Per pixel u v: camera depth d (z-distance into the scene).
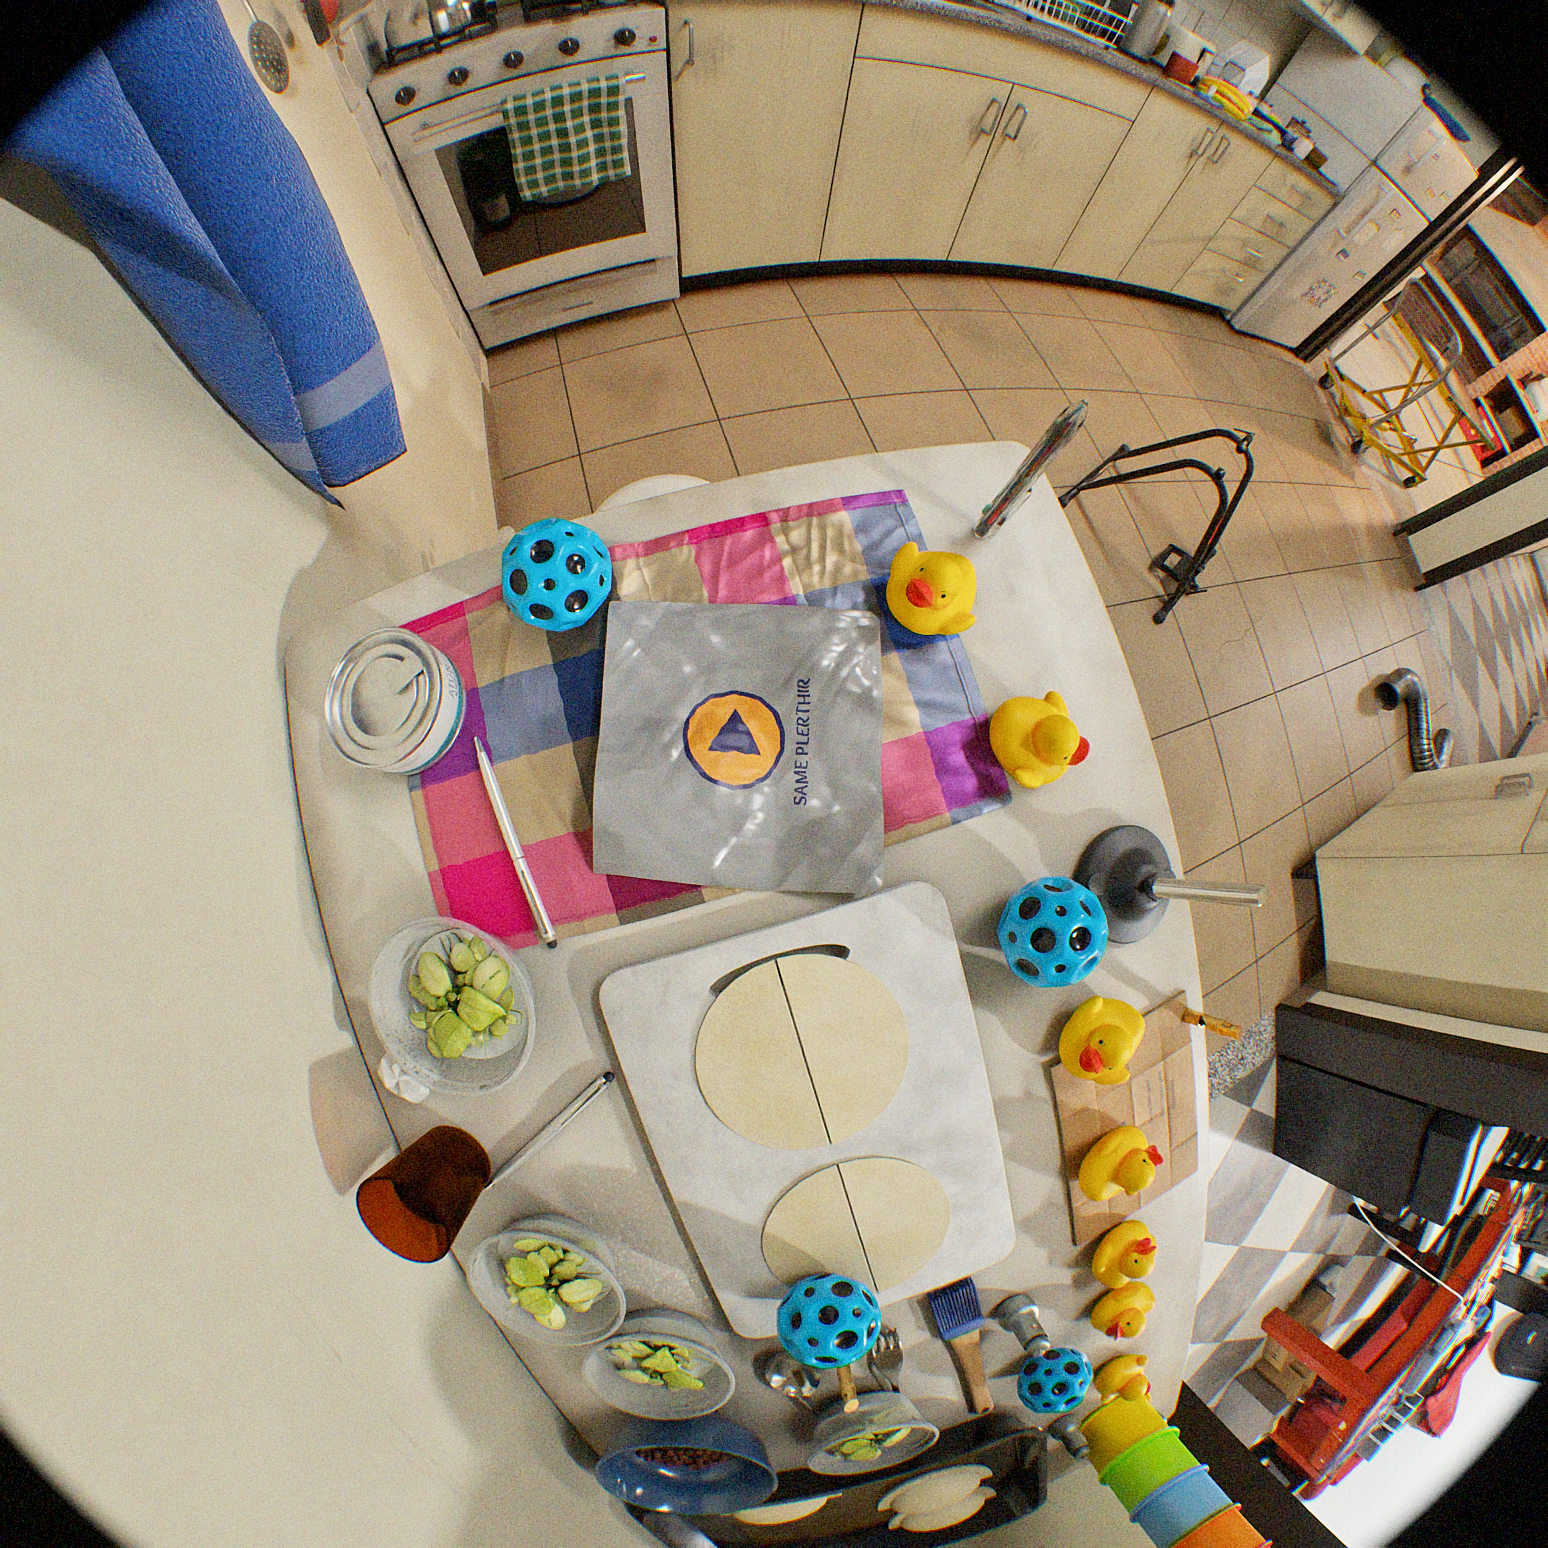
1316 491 1.282
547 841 0.323
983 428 1.202
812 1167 0.301
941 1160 0.304
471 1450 0.180
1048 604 0.352
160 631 0.212
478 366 1.059
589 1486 0.239
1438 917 0.647
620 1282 0.297
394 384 0.589
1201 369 1.297
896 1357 0.290
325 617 0.331
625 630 0.328
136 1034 0.147
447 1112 0.304
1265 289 1.054
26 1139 0.065
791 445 1.170
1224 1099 1.070
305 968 0.291
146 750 0.196
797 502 0.350
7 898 0.095
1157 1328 0.300
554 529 0.277
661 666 0.329
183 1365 0.071
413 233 0.636
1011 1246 0.299
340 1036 0.301
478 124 0.506
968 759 0.338
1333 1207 1.039
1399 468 1.382
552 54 0.403
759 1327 0.287
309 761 0.321
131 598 0.187
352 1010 0.307
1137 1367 0.272
